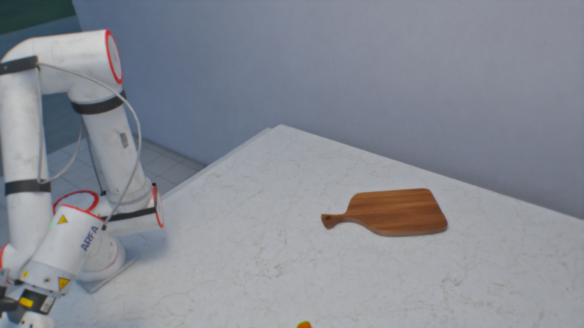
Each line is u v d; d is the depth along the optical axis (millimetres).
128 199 1062
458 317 1010
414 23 1651
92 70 872
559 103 1473
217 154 2920
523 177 1676
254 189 1480
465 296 1058
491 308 1025
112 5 2845
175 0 2436
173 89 2873
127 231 1114
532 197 1692
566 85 1434
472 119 1691
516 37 1457
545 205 1675
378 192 1391
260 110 2436
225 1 2203
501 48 1503
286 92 2244
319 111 2165
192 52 2564
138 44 2875
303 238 1263
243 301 1084
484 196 1377
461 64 1615
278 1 1997
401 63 1764
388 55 1783
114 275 1173
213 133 2831
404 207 1321
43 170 849
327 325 1012
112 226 1092
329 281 1122
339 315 1033
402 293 1077
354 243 1234
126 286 1147
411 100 1816
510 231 1238
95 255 788
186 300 1097
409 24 1665
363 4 1743
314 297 1082
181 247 1261
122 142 996
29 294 686
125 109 3425
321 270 1155
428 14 1602
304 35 1998
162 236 1305
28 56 840
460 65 1619
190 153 3131
